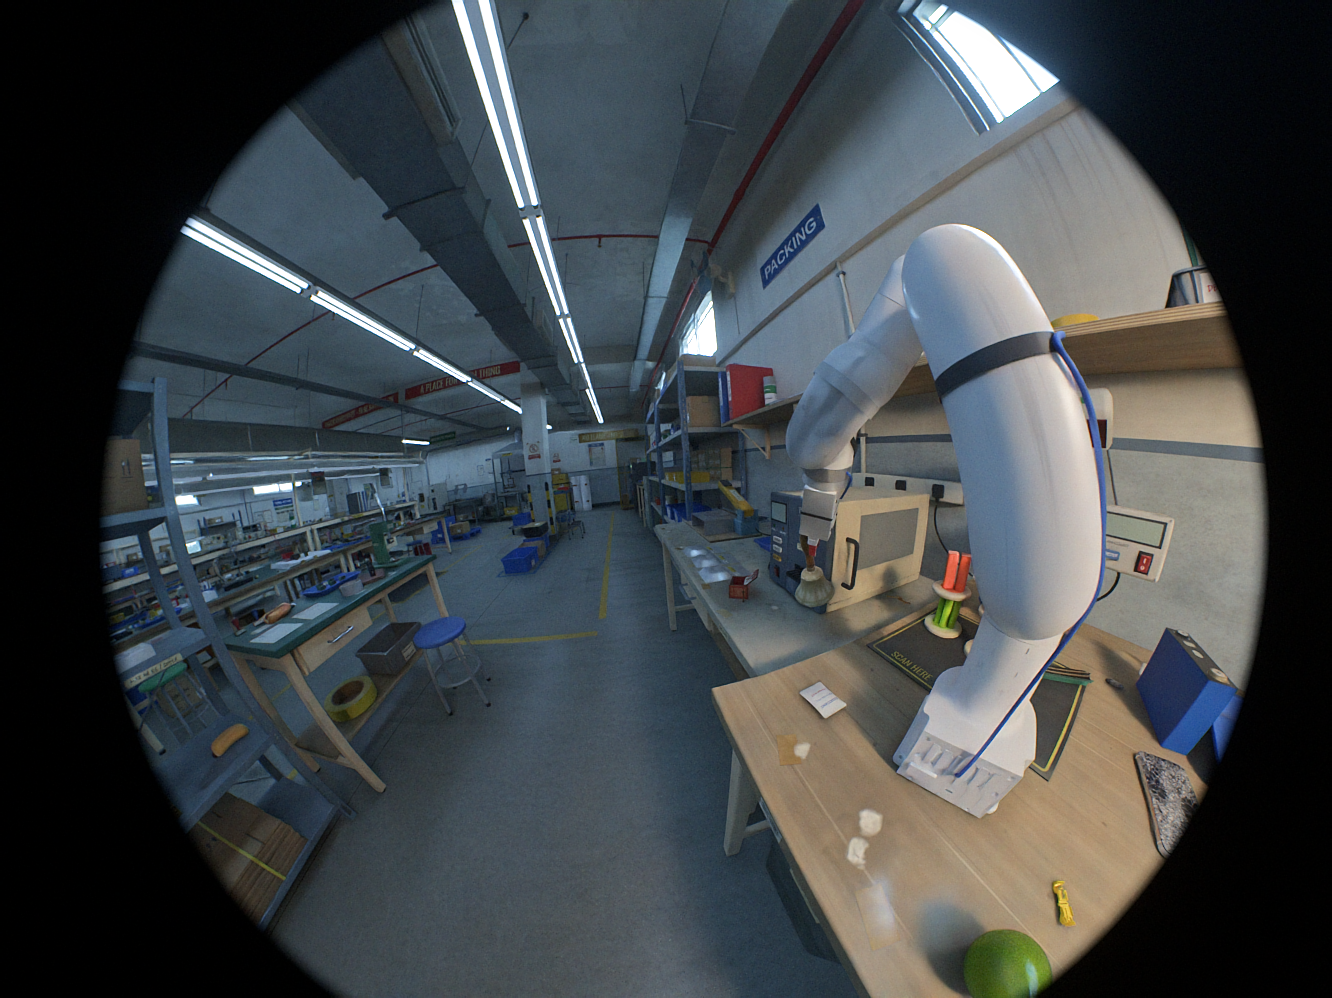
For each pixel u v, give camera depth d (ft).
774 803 0.606
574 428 26.141
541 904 1.011
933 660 1.032
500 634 5.871
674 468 11.175
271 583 2.719
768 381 4.155
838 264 2.377
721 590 2.582
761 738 0.878
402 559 3.755
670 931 0.919
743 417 4.394
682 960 0.664
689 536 4.600
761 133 2.178
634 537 14.777
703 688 4.288
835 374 0.756
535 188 2.102
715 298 6.416
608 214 4.565
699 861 1.609
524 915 0.862
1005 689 0.397
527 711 3.647
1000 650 0.431
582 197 3.792
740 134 2.274
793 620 1.957
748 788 1.232
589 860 1.565
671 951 0.741
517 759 2.719
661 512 10.624
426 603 7.221
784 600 2.275
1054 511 0.201
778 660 1.545
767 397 4.242
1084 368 0.516
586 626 6.391
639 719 3.667
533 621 6.571
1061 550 0.194
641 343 11.145
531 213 2.529
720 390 5.062
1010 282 0.167
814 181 1.999
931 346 0.353
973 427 0.316
